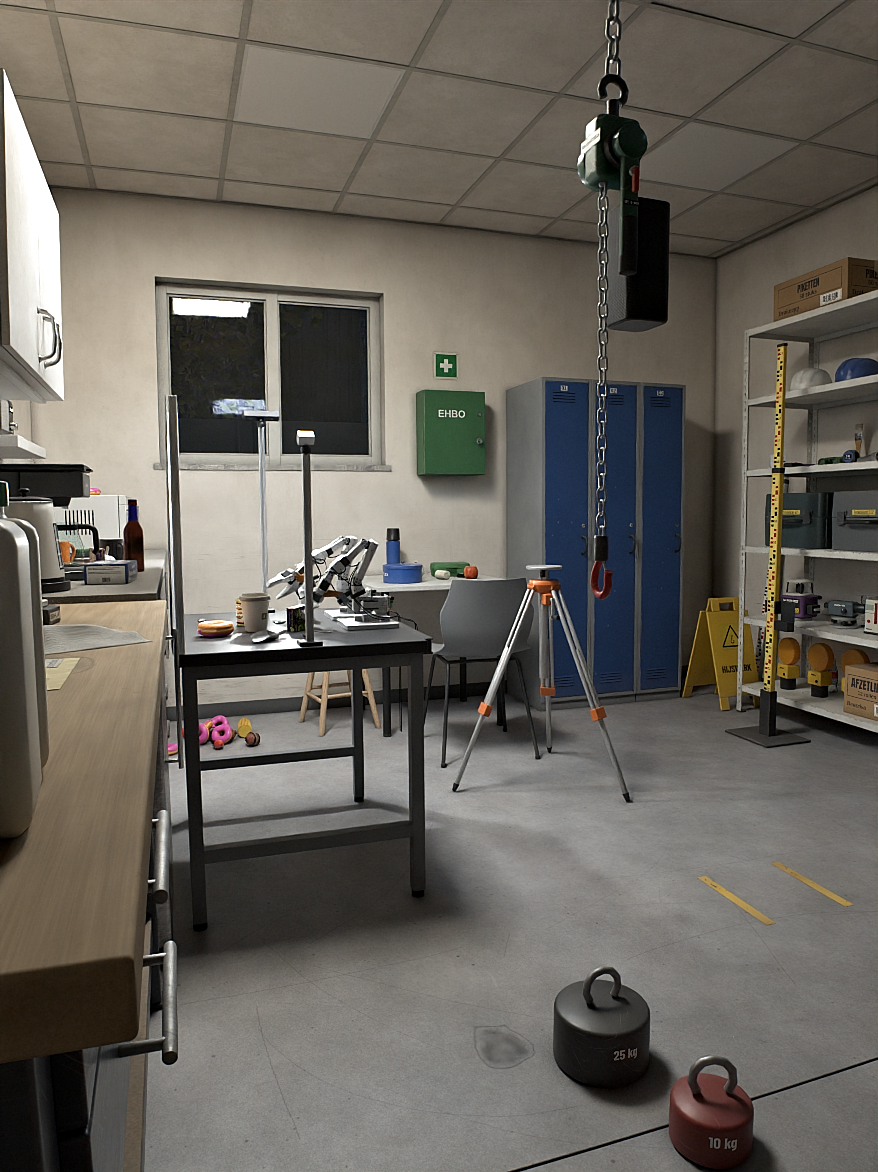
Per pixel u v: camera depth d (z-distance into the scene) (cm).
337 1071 152.7
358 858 250.2
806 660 442.6
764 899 219.9
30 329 195.8
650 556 448.2
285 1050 158.9
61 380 250.0
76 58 271.3
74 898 38.2
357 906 219.2
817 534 381.2
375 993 178.5
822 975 182.3
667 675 458.0
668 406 444.5
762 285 464.7
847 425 409.5
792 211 421.4
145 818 49.2
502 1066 153.9
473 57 276.0
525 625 349.1
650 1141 133.9
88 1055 43.2
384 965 189.9
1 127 166.6
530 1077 150.6
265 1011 171.8
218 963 190.7
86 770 57.7
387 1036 163.3
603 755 354.7
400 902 221.4
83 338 390.5
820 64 278.3
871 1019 165.4
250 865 245.2
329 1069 153.3
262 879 235.7
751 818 279.0
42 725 55.8
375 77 288.8
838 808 286.6
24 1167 36.0
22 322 185.2
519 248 460.0
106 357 394.6
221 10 247.0
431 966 189.4
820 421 427.0
